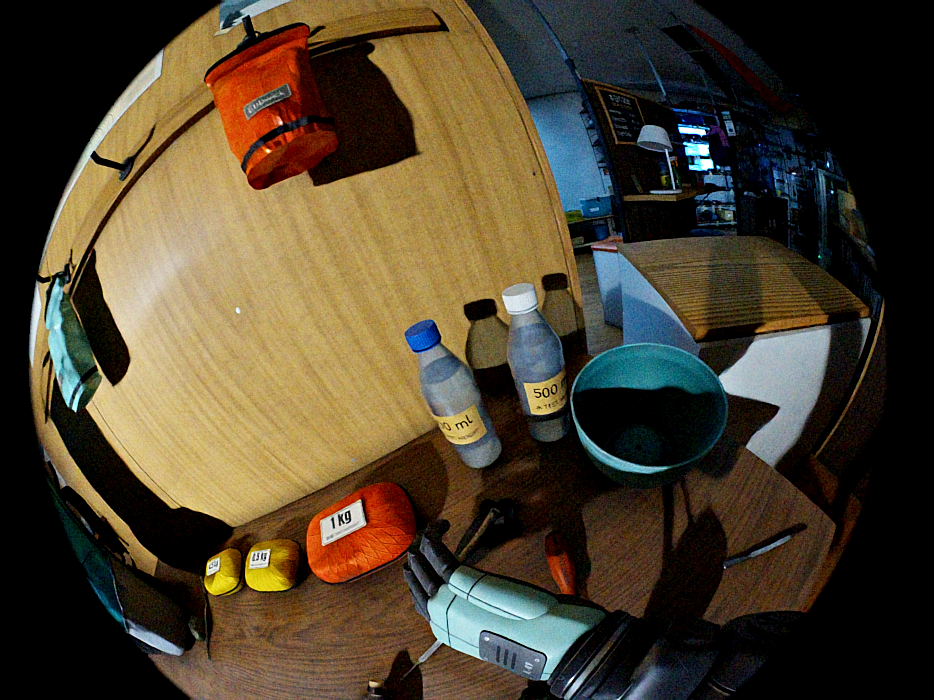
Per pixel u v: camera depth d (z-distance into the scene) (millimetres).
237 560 239
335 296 292
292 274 260
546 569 189
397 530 236
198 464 275
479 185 300
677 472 140
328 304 293
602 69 1267
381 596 206
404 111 220
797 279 207
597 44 788
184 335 214
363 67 166
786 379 219
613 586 145
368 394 361
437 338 246
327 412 346
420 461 373
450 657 132
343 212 255
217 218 186
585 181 2847
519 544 223
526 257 370
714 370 297
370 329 327
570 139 2509
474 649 83
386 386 368
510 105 255
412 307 337
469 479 318
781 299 216
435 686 103
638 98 739
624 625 56
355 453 391
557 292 418
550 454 303
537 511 247
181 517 276
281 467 347
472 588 102
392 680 110
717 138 944
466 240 327
